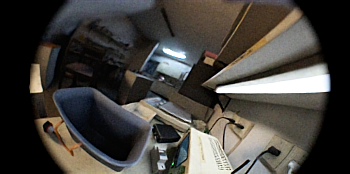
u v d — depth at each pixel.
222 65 0.642
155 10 1.213
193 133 0.220
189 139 0.193
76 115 0.075
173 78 4.888
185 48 2.955
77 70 0.434
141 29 2.409
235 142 0.250
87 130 0.100
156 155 0.143
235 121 0.327
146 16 1.514
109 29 1.376
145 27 2.196
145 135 0.117
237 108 0.412
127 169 0.080
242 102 0.391
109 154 0.090
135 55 3.272
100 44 1.348
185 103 0.763
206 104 0.757
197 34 1.790
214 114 0.709
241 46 0.305
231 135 0.313
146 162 0.132
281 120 0.097
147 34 2.761
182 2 0.835
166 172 0.118
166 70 4.654
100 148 0.087
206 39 1.841
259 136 0.153
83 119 0.099
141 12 1.328
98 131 0.126
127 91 1.456
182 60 4.639
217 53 2.259
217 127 0.507
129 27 1.993
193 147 0.146
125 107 0.307
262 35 0.154
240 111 0.367
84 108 0.106
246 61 0.105
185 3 0.847
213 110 0.717
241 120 0.287
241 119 0.291
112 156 0.091
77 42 0.271
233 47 0.352
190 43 2.424
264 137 0.129
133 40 2.614
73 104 0.069
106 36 1.459
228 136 0.329
